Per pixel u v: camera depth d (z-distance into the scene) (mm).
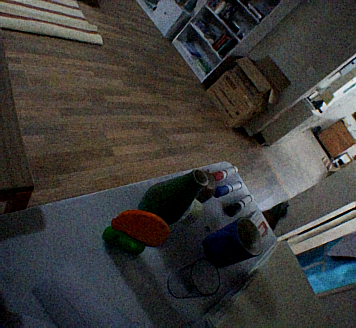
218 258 462
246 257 434
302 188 3335
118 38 2360
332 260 1669
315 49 2359
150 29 3049
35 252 297
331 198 1862
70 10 2092
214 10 2762
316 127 6515
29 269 281
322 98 2988
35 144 1182
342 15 2119
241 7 2770
